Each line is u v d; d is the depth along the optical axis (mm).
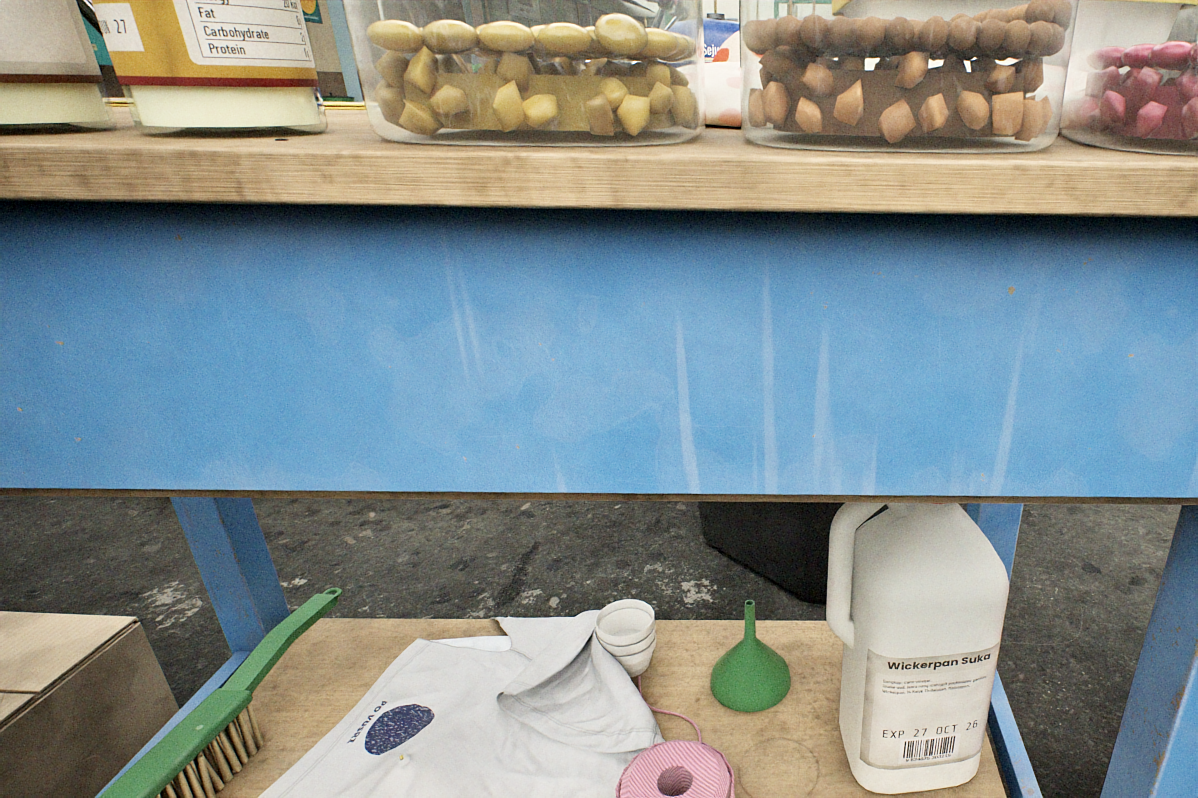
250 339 286
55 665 771
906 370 295
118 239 270
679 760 585
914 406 301
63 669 766
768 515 1168
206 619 1135
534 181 243
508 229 270
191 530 743
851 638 614
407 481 314
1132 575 1274
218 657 1062
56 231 268
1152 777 392
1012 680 1044
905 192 245
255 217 267
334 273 276
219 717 631
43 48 264
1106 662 1079
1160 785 390
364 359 290
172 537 1335
